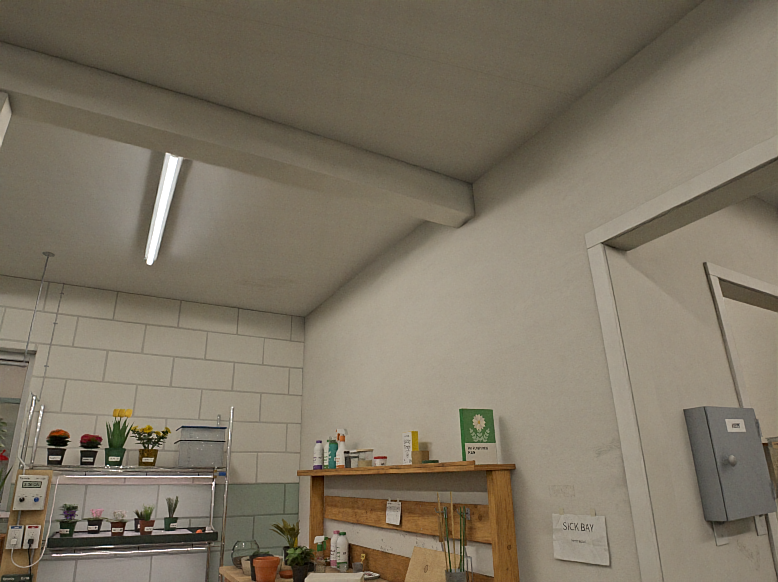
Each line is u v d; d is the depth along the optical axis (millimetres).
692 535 1387
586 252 1690
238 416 3701
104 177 2214
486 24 1504
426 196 2173
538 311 1848
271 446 3750
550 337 1776
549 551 1622
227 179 2268
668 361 1599
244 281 3449
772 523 1592
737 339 3236
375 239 2889
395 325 2806
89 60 1578
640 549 1329
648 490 1357
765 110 1225
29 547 2424
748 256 2201
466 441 1837
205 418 3580
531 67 1673
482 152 2126
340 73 1684
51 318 3289
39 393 3114
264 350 3968
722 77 1340
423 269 2631
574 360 1664
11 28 1437
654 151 1507
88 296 3450
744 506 1432
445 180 2266
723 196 1348
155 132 1671
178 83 1697
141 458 3060
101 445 3197
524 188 2022
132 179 2239
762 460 1565
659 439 1447
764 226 2427
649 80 1557
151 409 3421
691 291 1824
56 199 2371
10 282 3230
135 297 3608
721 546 1439
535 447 1755
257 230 2746
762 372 3066
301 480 3730
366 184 2026
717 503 1412
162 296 3690
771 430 2963
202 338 3757
